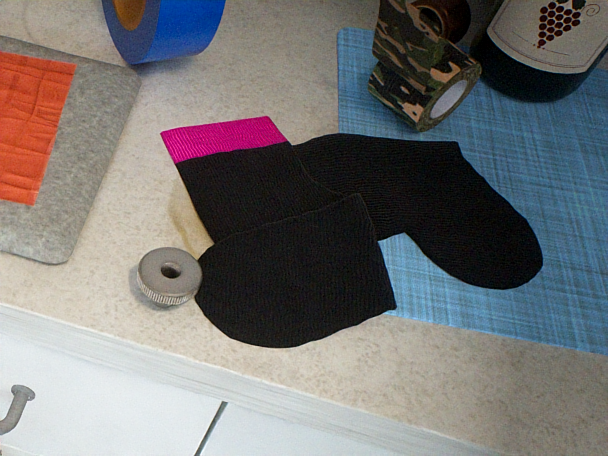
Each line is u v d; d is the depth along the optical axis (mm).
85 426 552
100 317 439
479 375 433
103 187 497
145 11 508
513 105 565
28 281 450
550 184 520
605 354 444
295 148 520
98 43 581
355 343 440
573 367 440
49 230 458
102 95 529
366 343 440
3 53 546
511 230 490
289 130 539
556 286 470
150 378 457
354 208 476
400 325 449
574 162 534
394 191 499
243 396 440
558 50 523
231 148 516
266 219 481
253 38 596
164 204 492
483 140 541
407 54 477
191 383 447
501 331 448
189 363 430
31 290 447
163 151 519
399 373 430
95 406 521
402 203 494
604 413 424
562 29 512
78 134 507
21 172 481
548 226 498
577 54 523
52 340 456
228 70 572
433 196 498
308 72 577
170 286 419
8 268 455
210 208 484
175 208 490
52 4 605
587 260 483
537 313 457
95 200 490
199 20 500
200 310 446
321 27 610
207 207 485
